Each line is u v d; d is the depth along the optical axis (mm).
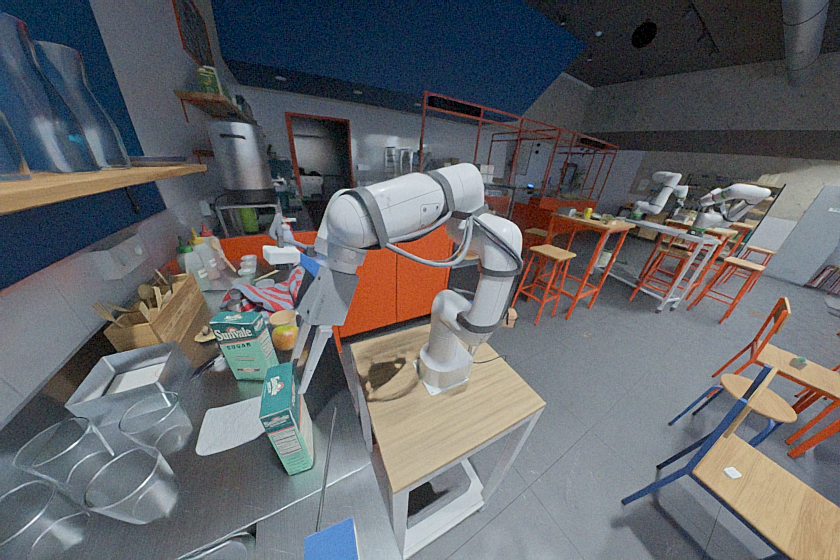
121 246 591
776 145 4147
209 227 1357
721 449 849
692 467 785
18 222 379
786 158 4087
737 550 870
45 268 414
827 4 2151
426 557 852
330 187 7612
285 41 2525
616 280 3497
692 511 1000
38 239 411
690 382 1732
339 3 2590
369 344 755
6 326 338
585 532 937
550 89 6125
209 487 335
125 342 489
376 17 2821
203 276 812
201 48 1647
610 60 5091
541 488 1082
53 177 332
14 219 373
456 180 374
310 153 7159
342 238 280
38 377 371
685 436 1336
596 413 1462
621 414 1462
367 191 269
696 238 2266
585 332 2247
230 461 370
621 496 1058
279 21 2422
